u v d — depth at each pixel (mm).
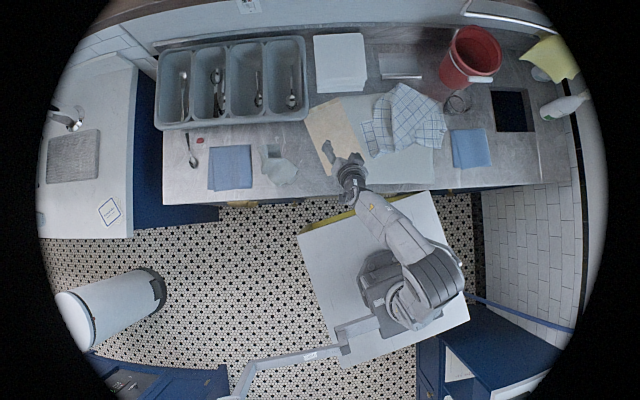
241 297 1728
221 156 875
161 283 1720
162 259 1742
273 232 1757
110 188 872
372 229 432
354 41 810
